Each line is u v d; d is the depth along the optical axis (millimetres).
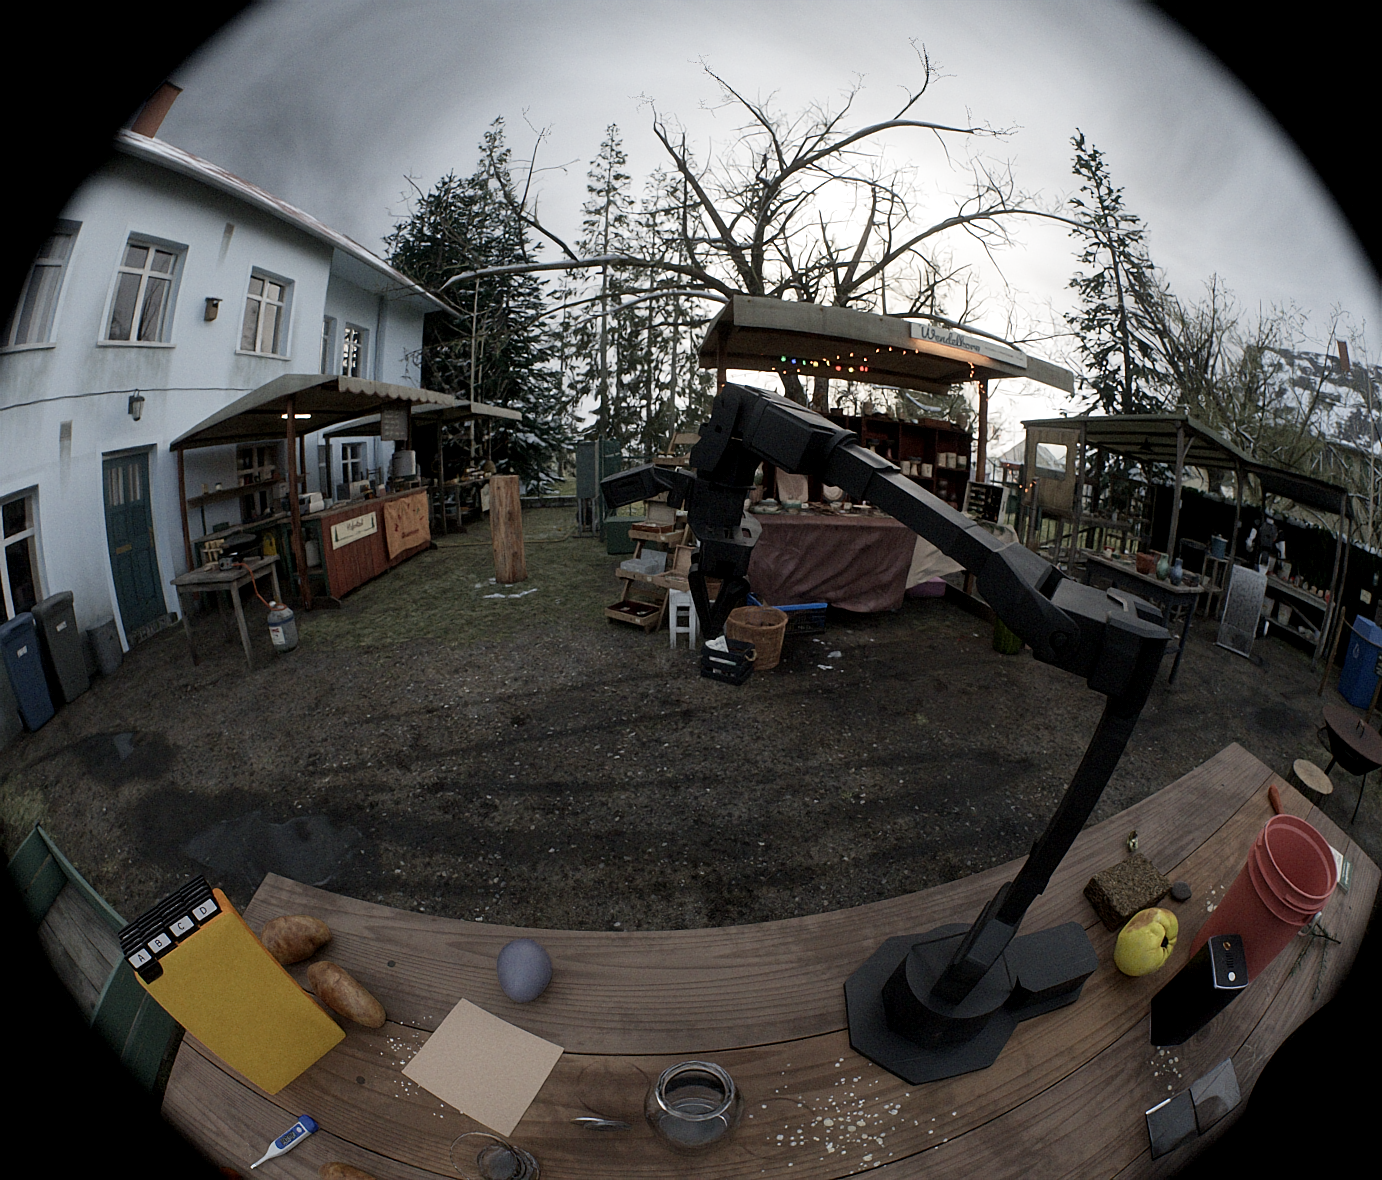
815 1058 312
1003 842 1432
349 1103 169
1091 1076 180
